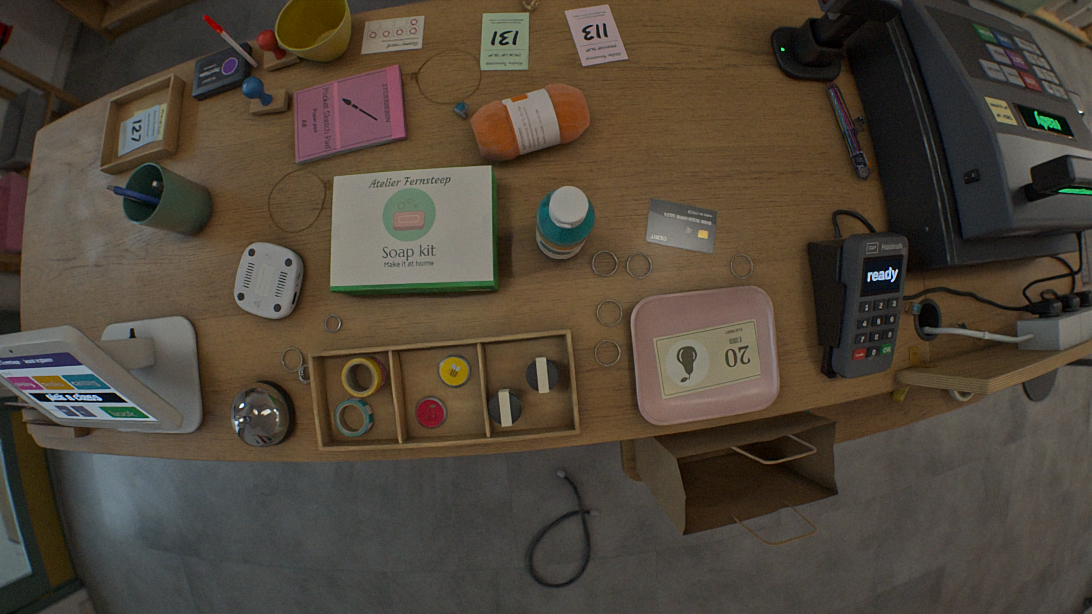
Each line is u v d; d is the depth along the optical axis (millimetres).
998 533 1385
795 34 520
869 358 470
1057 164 252
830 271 482
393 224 474
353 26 551
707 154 540
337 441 513
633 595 1393
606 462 1422
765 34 550
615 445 1425
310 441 520
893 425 755
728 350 520
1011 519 1387
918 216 470
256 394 484
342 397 518
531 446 520
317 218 536
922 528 1396
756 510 511
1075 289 529
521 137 482
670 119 542
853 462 1416
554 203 371
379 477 1419
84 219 538
